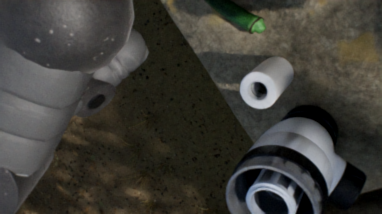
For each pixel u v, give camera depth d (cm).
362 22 40.0
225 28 48.1
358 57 41.4
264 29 44.2
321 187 32.1
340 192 37.0
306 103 46.3
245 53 47.9
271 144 34.8
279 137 36.1
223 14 45.7
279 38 45.1
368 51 40.7
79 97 5.4
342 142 45.8
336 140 43.6
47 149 5.3
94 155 184.6
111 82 8.9
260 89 43.6
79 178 197.7
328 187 33.8
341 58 42.4
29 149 5.1
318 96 45.2
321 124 44.6
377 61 40.6
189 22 50.3
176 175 161.8
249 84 40.8
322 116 43.3
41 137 5.1
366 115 43.2
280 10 43.8
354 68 42.0
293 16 43.3
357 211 49.1
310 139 36.4
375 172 45.1
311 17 42.4
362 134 44.2
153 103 153.2
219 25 48.3
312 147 35.2
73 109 5.4
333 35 41.9
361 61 41.4
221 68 50.4
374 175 45.3
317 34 42.7
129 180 178.1
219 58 50.0
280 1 43.5
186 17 50.3
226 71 50.2
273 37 45.4
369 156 44.8
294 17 43.3
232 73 49.8
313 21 42.4
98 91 8.7
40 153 5.2
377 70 40.9
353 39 41.0
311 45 43.5
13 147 5.0
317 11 41.8
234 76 49.9
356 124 44.2
